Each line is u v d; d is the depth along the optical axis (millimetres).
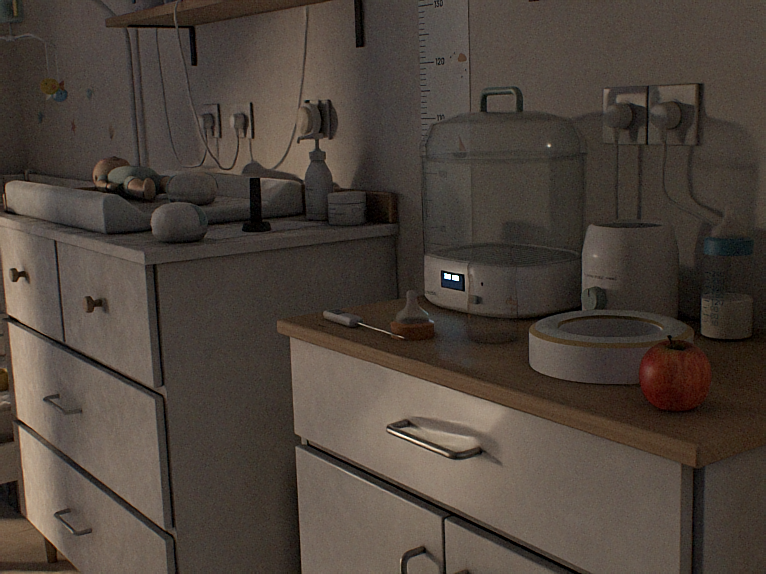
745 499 994
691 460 929
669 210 1471
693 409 1029
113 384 1941
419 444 1224
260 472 1910
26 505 2573
